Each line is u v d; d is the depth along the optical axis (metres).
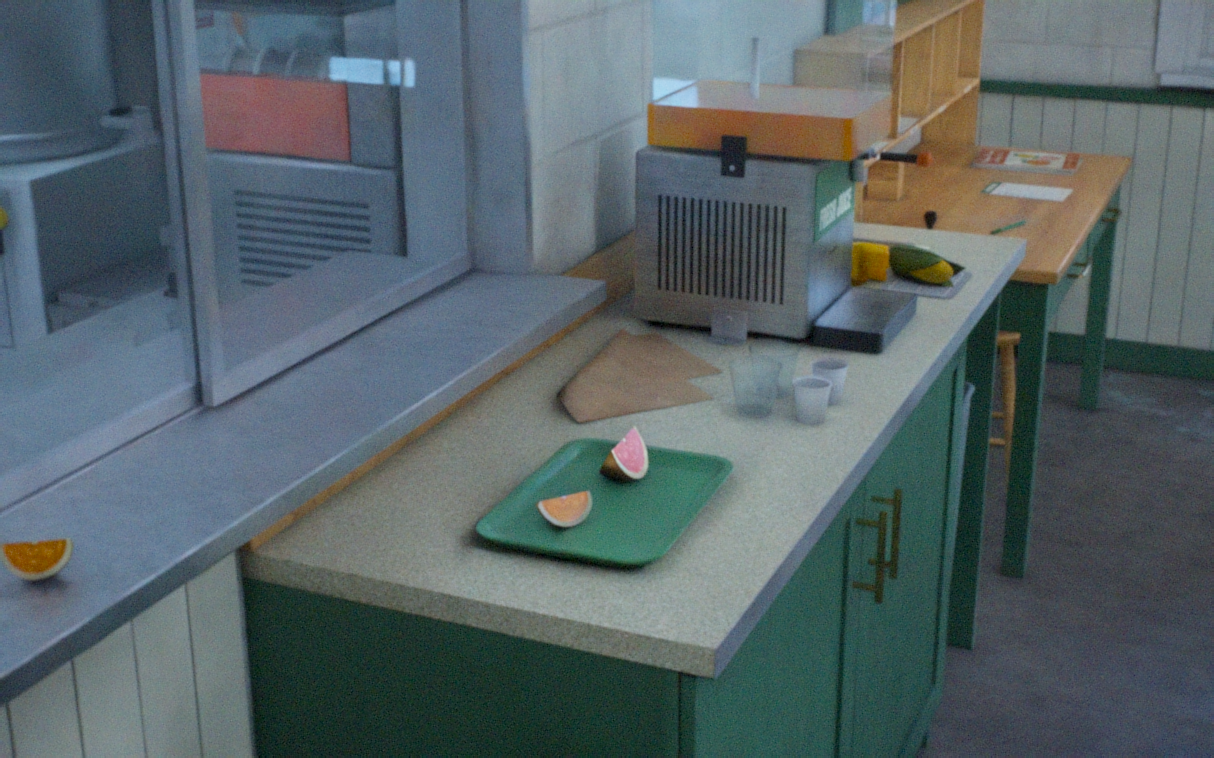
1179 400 5.014
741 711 1.948
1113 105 5.048
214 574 1.899
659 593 1.844
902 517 2.661
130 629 1.770
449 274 2.533
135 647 1.783
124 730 1.783
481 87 2.513
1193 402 4.997
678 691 1.759
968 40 4.820
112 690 1.755
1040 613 3.730
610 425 2.331
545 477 2.121
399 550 1.953
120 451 1.897
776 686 2.079
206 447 1.913
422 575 1.890
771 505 2.068
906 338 2.690
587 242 2.790
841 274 2.788
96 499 1.774
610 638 1.774
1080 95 5.068
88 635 1.523
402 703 1.923
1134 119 5.035
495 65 2.492
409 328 2.330
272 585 1.952
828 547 2.235
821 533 2.067
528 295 2.478
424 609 1.868
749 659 1.952
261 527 1.762
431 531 2.002
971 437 3.428
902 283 2.977
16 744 1.628
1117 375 5.231
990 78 5.187
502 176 2.544
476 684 1.869
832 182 2.655
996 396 5.058
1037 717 3.314
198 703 1.903
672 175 2.647
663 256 2.697
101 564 1.625
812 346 2.655
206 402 2.023
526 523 2.008
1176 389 5.106
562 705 1.828
